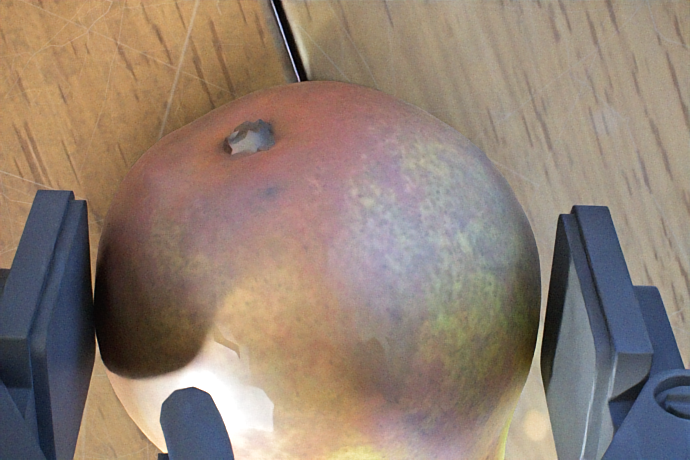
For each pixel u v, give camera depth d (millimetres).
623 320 192
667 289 282
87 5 246
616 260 205
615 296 197
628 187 275
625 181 274
